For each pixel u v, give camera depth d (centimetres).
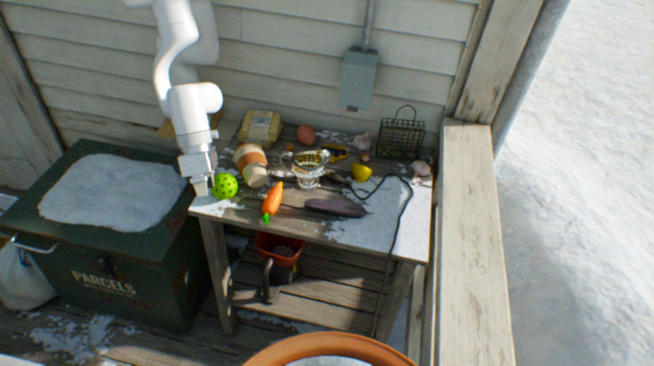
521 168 175.5
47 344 163.7
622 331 118.1
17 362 77.4
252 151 121.5
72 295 163.4
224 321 161.8
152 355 163.0
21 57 156.4
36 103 166.5
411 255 109.1
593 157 215.8
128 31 137.4
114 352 163.0
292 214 116.8
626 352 112.0
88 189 140.8
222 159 131.0
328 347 69.6
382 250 109.7
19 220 133.8
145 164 150.7
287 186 124.3
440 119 133.6
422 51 120.0
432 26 114.3
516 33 108.4
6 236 153.7
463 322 81.6
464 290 86.6
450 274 89.2
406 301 185.7
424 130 126.8
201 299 171.8
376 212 119.0
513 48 111.1
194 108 91.5
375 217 117.7
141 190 141.6
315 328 174.5
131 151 159.6
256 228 114.4
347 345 69.7
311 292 162.3
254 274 166.6
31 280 161.2
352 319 155.4
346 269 170.6
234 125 155.1
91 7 134.1
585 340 118.3
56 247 131.3
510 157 179.7
